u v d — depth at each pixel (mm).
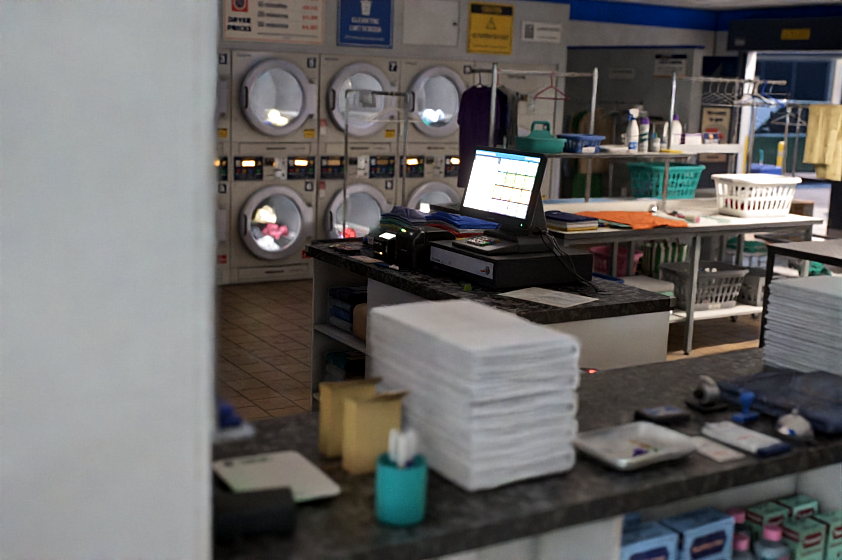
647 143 7491
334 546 1668
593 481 1982
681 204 7996
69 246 1342
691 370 2789
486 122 7268
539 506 1856
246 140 8968
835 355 2682
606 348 3632
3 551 1366
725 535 2176
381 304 4101
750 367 2842
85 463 1402
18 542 1374
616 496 1927
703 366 2834
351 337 4465
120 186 1362
